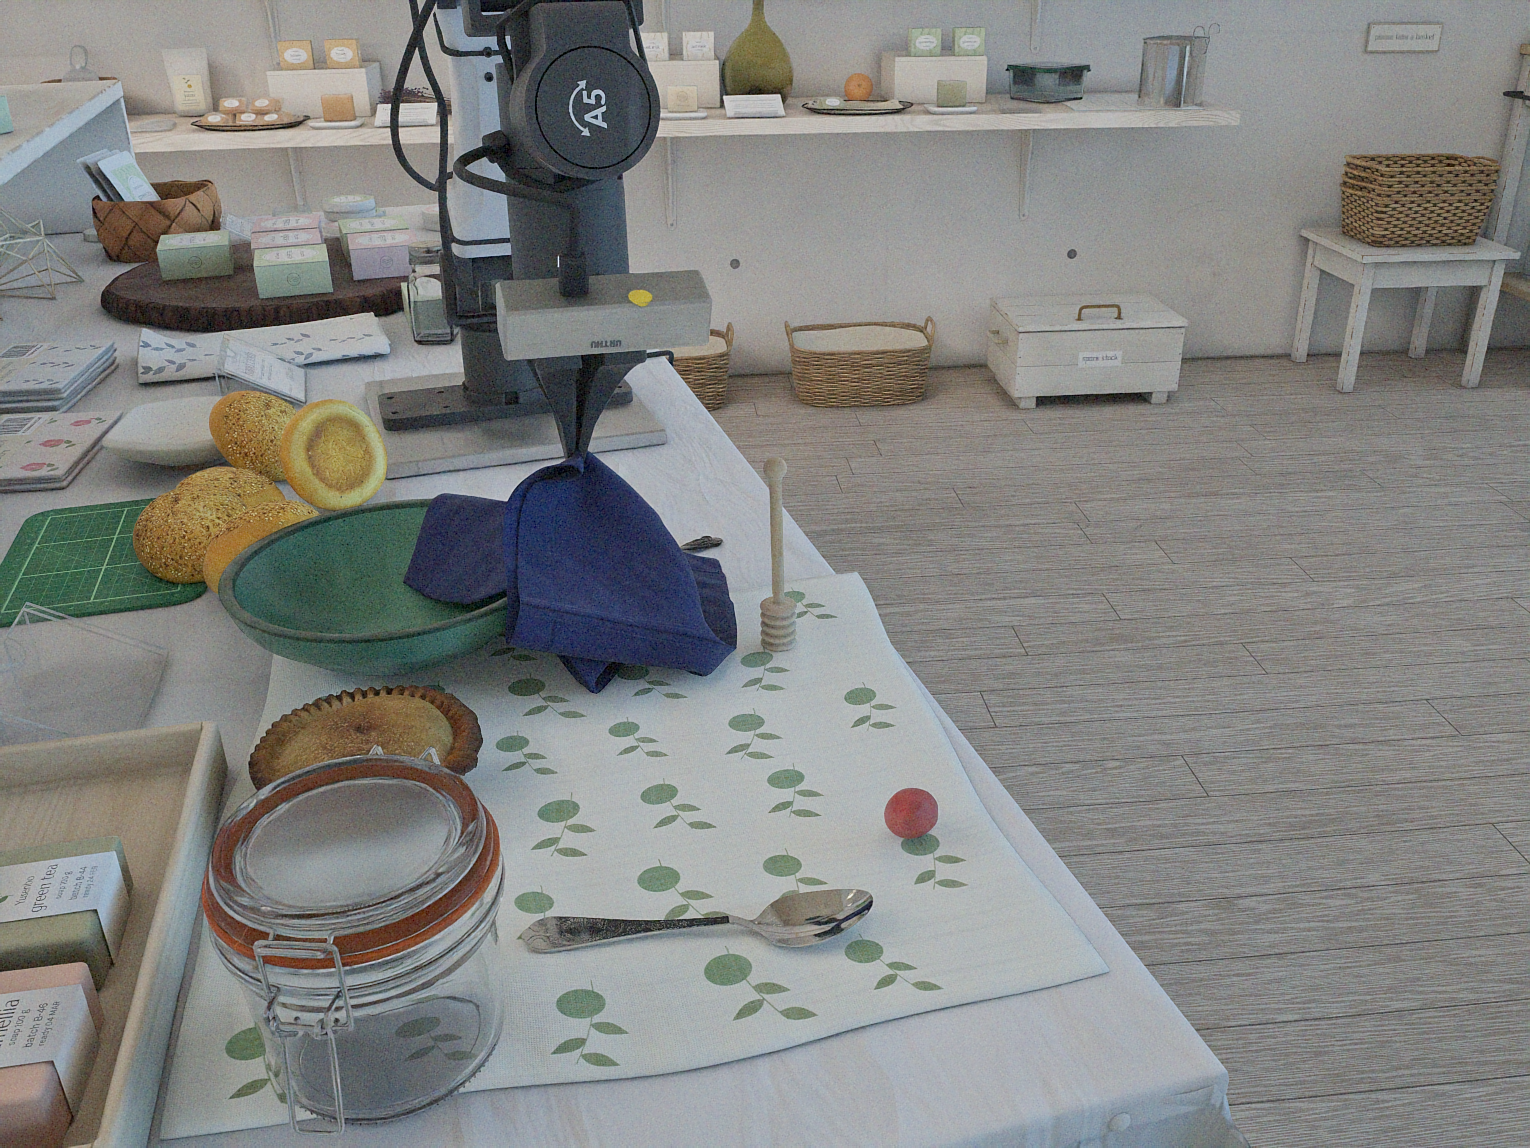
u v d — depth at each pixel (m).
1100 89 3.357
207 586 0.821
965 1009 0.494
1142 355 3.282
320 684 0.709
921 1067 0.469
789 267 3.481
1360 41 3.365
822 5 3.206
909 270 3.516
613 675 0.713
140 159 3.204
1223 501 2.781
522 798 0.615
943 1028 0.486
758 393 3.452
